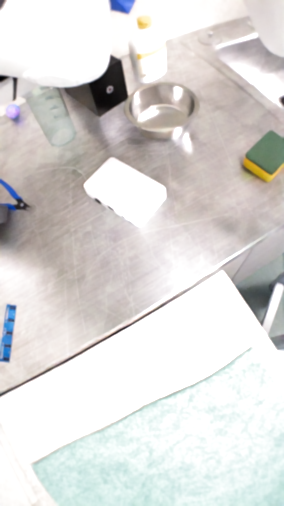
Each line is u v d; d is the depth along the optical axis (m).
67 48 0.138
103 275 0.478
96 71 0.163
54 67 0.149
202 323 0.461
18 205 0.544
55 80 0.162
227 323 0.456
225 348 0.443
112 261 0.485
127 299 0.459
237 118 0.569
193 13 0.664
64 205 0.536
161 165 0.543
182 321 0.466
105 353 0.462
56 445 0.413
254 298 1.319
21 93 0.315
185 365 0.441
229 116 0.573
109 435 0.409
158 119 0.587
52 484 0.385
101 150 0.574
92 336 0.444
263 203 0.492
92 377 0.449
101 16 0.141
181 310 0.473
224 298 0.471
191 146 0.553
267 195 0.496
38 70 0.150
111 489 0.377
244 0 0.133
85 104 0.616
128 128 0.588
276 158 0.486
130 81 0.648
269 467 0.362
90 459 0.397
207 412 0.407
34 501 0.372
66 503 0.371
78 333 0.448
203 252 0.472
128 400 0.431
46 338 0.450
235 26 0.709
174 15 0.649
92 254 0.494
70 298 0.470
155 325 0.469
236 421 0.396
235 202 0.498
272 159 0.486
